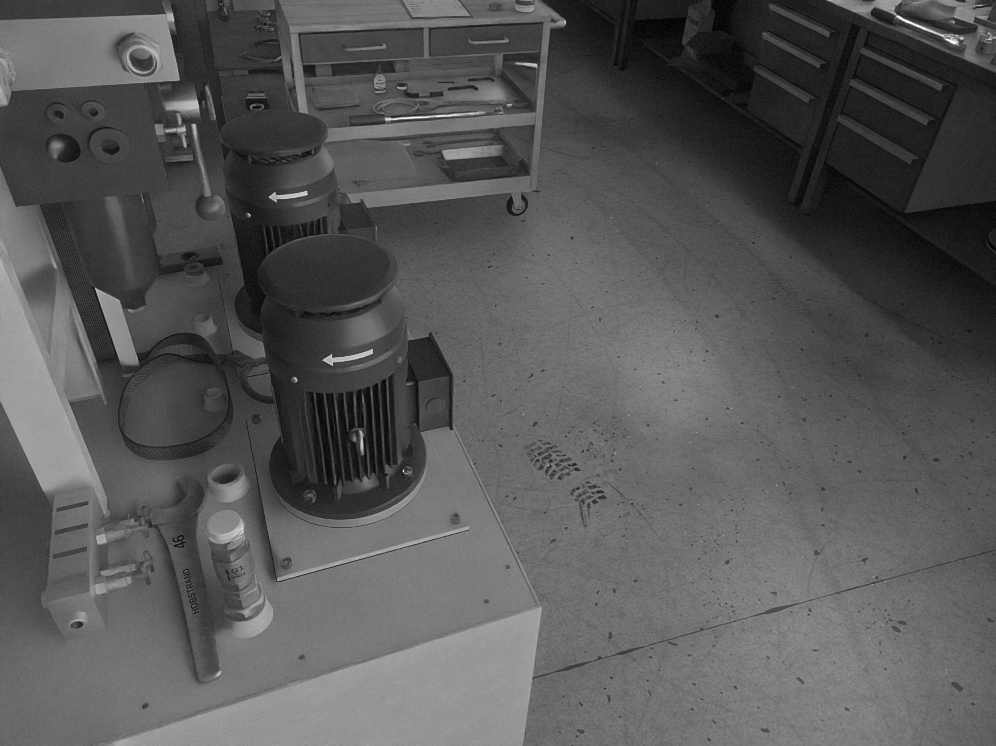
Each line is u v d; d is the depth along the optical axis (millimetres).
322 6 2849
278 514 1200
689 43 4735
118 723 955
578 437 2385
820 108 3387
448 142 3572
